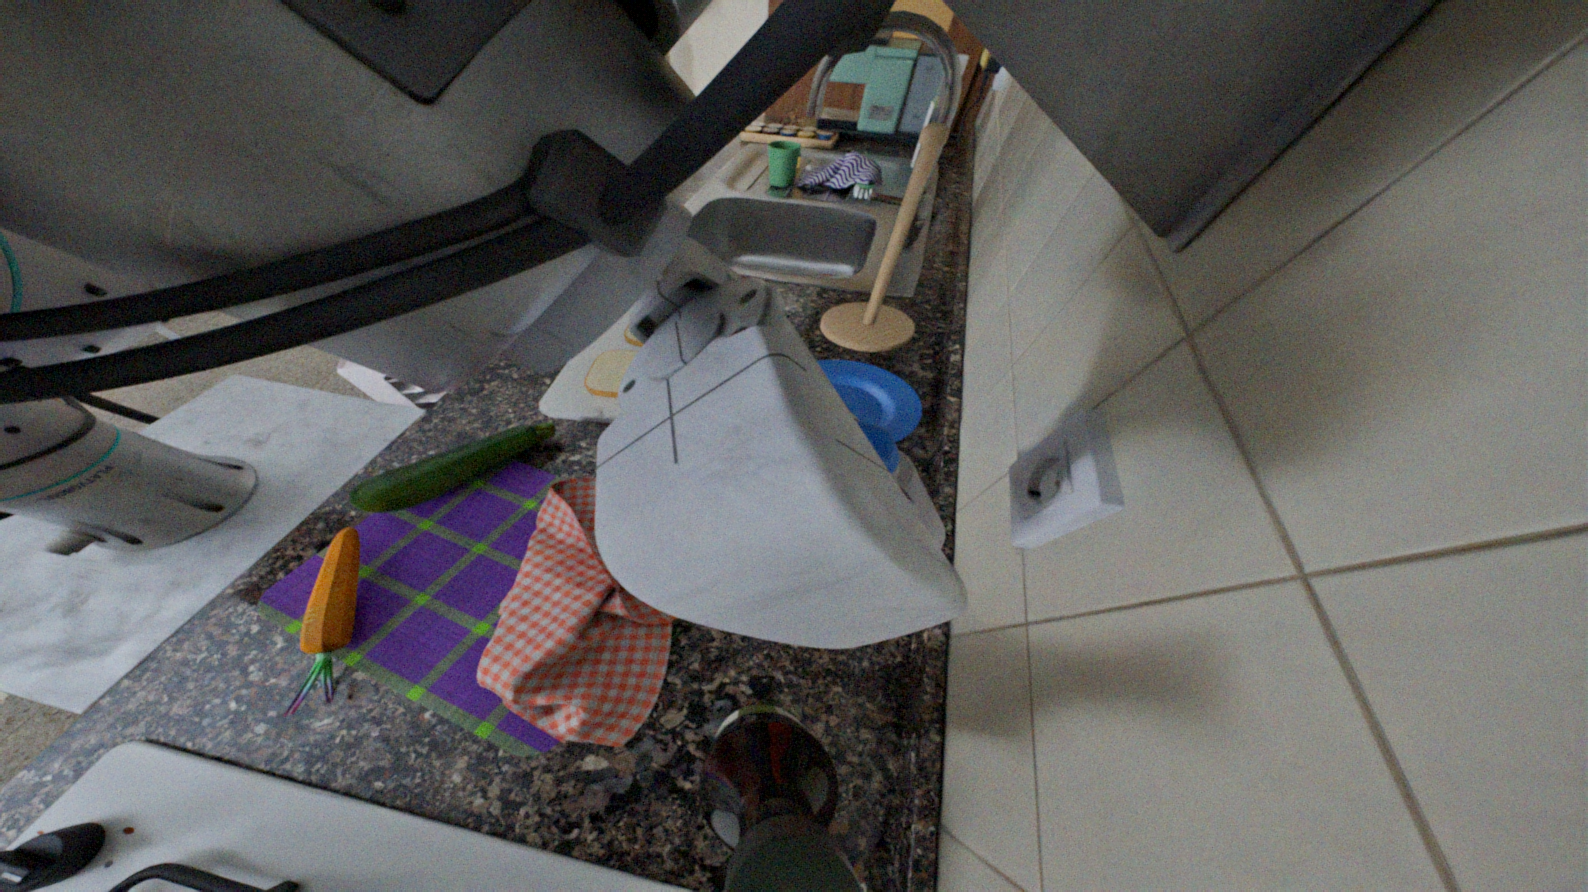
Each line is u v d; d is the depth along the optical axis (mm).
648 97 65
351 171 51
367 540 431
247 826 295
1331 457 134
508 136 55
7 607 435
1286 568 136
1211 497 169
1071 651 217
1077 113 199
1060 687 217
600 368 567
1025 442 335
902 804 307
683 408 89
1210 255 208
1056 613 237
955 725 306
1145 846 152
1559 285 100
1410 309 126
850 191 1004
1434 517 108
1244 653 141
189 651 367
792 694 361
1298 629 129
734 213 977
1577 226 100
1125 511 211
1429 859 94
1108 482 220
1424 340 121
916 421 531
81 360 59
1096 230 328
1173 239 230
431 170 54
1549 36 115
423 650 370
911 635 393
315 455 561
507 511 456
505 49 52
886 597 80
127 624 428
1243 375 172
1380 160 147
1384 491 119
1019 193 566
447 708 345
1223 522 161
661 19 68
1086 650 207
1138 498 205
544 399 545
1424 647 103
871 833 308
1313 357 148
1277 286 169
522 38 53
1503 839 85
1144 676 173
